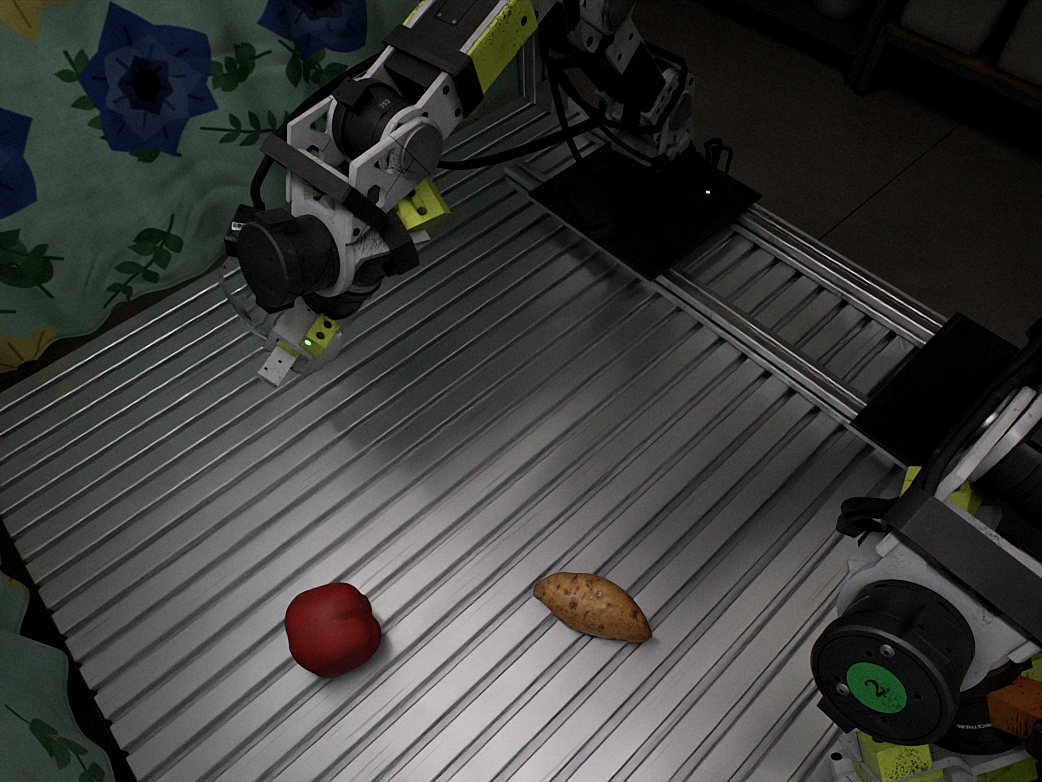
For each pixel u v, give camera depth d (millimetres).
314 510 717
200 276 2124
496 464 741
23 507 727
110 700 619
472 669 626
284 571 682
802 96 2550
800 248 863
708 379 794
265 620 655
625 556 681
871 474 723
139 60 717
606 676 631
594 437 756
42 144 696
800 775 583
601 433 759
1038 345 327
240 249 493
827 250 860
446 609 657
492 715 605
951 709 282
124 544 701
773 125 2459
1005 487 310
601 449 748
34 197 726
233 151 844
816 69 2644
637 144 839
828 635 312
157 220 821
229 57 764
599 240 864
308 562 688
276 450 762
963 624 311
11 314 789
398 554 688
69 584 680
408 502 719
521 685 618
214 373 818
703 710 602
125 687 625
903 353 808
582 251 912
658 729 606
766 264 892
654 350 819
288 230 475
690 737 591
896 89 2561
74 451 764
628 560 679
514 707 619
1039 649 294
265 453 756
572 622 618
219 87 776
